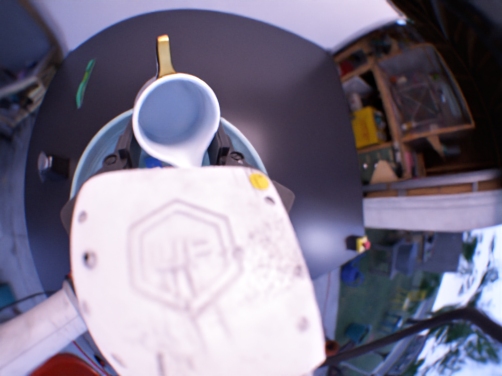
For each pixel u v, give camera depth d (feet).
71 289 0.415
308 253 2.225
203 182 0.239
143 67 1.293
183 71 1.523
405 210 2.897
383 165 3.585
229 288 0.165
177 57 1.477
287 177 2.106
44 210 0.656
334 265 2.488
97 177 0.175
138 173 0.207
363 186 4.077
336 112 2.707
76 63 0.598
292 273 0.206
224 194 0.240
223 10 1.707
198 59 1.600
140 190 0.193
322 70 2.654
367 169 5.645
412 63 3.842
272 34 2.155
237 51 1.845
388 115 4.602
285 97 2.169
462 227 1.662
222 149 0.372
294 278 0.203
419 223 2.605
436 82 3.865
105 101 1.115
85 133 1.025
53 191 0.789
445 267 8.521
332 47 2.756
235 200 0.241
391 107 4.452
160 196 0.200
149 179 0.208
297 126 2.234
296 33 2.421
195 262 0.168
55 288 0.504
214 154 0.411
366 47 4.511
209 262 0.178
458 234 7.747
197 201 0.216
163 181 0.215
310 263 2.239
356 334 6.367
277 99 2.101
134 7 0.707
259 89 1.977
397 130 4.442
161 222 0.184
